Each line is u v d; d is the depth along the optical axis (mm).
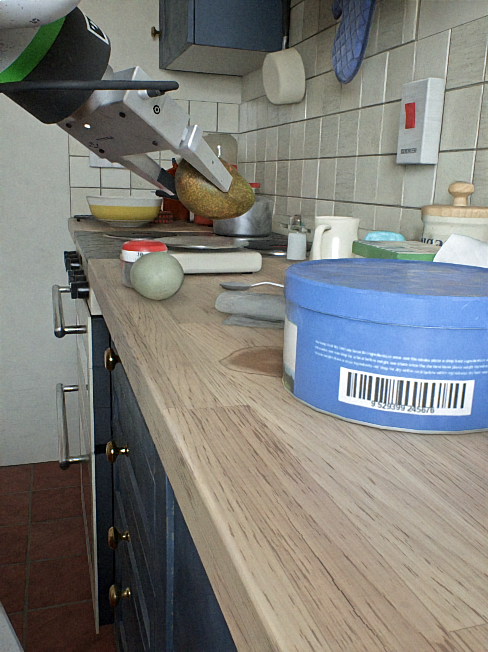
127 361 569
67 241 2140
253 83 2075
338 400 387
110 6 2012
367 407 377
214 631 476
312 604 218
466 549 255
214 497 290
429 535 264
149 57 2084
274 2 1717
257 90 2039
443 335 356
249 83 2115
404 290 375
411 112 1103
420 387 364
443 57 1076
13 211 2065
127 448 930
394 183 1243
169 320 646
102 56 531
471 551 253
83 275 1230
